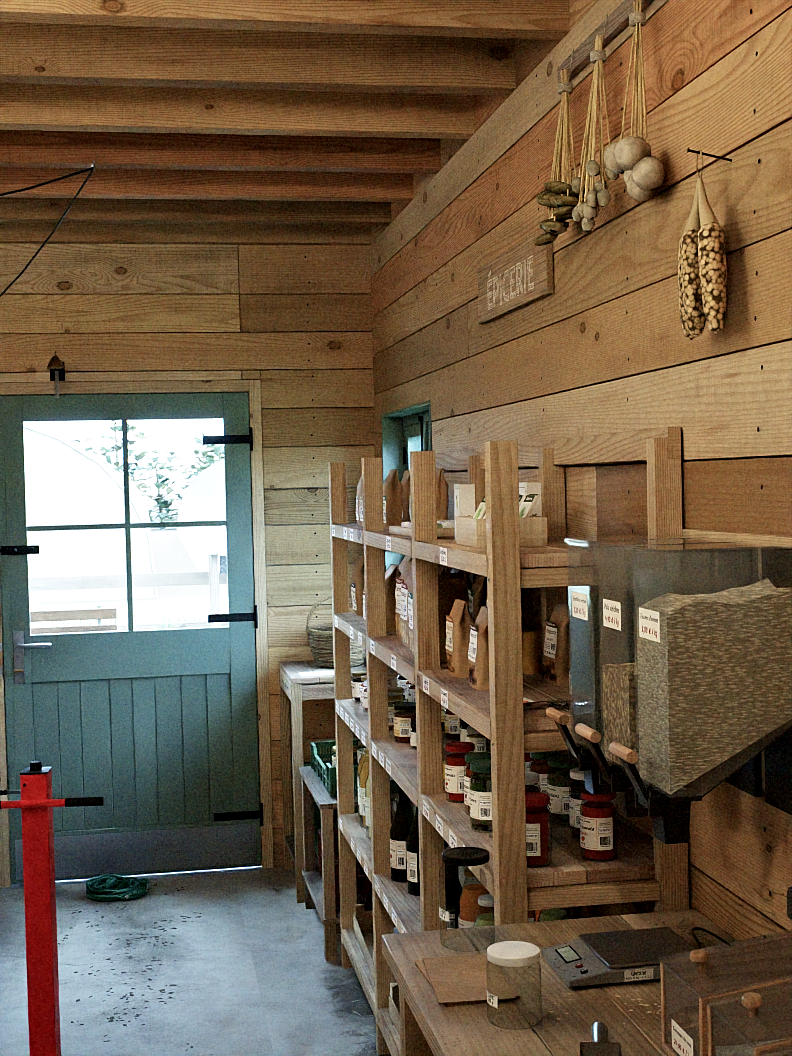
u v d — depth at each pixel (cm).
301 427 598.5
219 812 597.8
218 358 591.3
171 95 395.9
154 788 592.6
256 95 400.2
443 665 332.5
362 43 358.0
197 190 490.5
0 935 519.3
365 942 437.0
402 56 360.0
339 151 451.9
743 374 231.8
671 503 258.1
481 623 293.6
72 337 580.4
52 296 578.5
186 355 588.9
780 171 216.3
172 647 590.9
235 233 586.9
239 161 446.3
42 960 327.5
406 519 461.4
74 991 459.7
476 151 408.5
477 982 220.8
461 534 297.9
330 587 602.6
